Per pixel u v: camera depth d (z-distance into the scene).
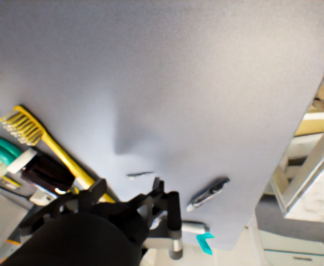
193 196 0.254
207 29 0.100
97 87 0.147
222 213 0.276
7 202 0.504
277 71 0.109
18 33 0.126
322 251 0.986
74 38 0.120
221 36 0.102
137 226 0.118
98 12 0.106
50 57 0.135
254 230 1.214
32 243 0.076
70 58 0.132
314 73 0.106
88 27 0.113
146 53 0.118
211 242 0.401
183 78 0.125
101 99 0.156
